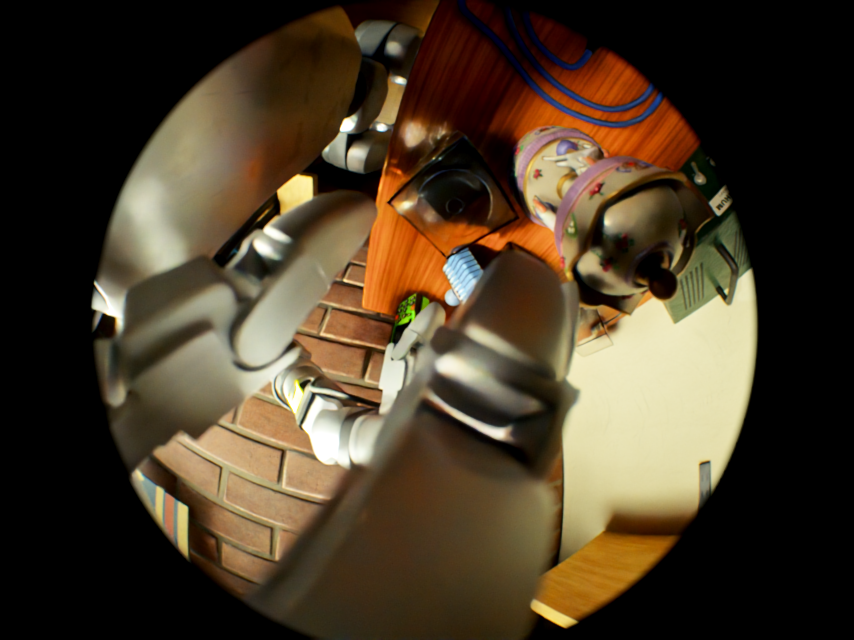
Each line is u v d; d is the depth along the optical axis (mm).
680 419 141
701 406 106
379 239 245
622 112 54
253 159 59
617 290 70
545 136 81
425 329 141
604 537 144
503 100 91
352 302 415
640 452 197
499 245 234
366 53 104
